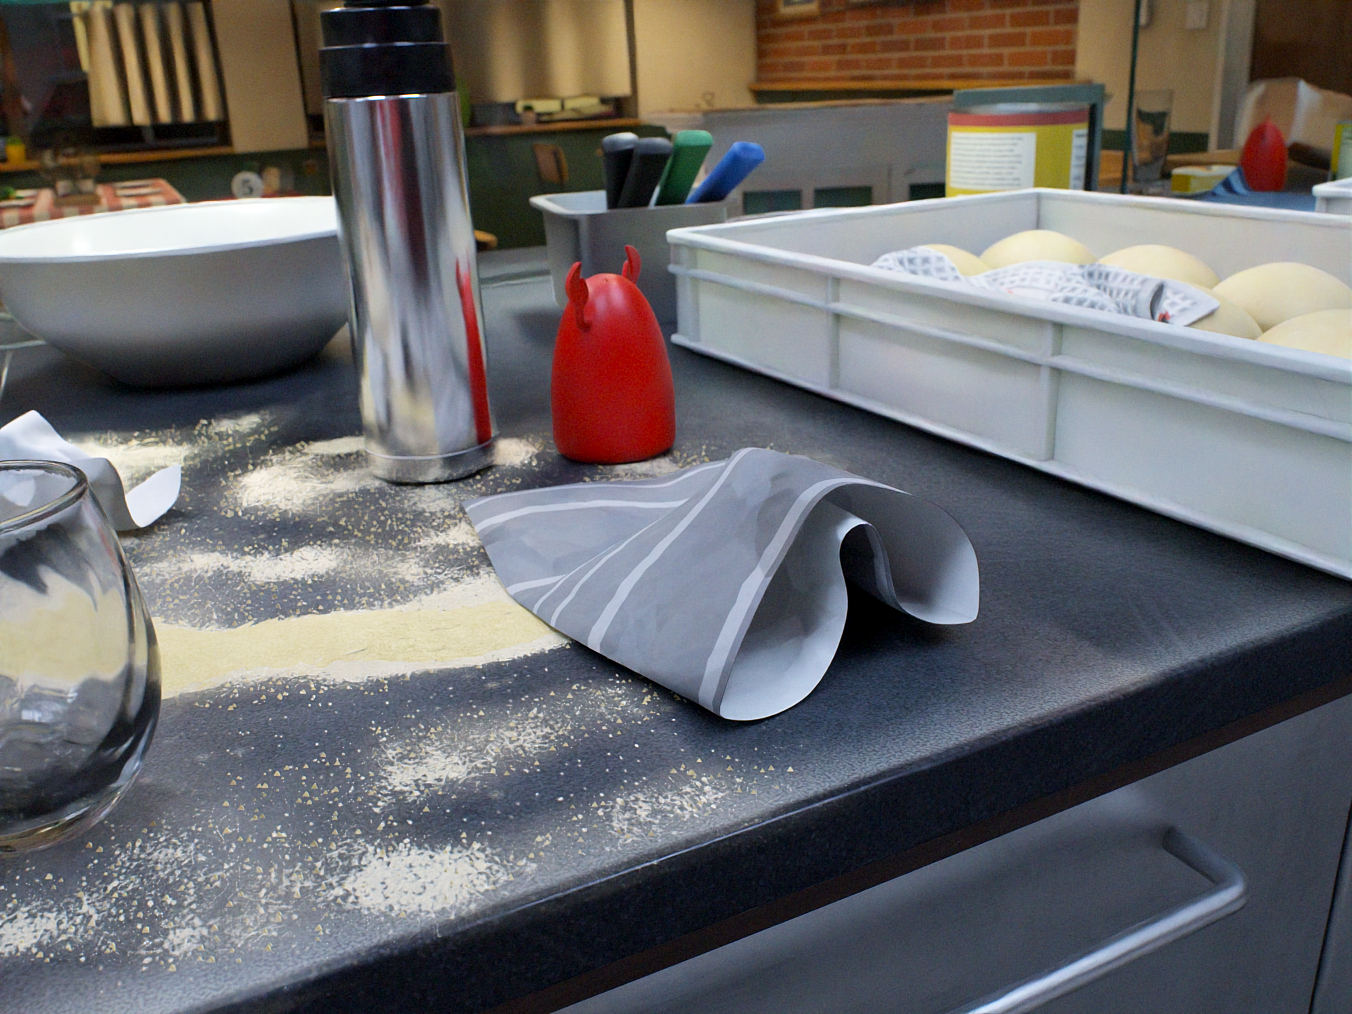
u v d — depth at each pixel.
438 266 0.596
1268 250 0.869
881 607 0.470
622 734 0.388
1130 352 0.537
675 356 0.893
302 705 0.415
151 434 0.753
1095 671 0.413
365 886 0.319
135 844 0.341
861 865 0.362
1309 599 0.459
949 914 0.436
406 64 0.562
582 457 0.650
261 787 0.367
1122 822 0.468
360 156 0.573
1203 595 0.467
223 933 0.303
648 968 0.351
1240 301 0.795
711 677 0.384
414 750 0.384
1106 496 0.575
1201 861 0.469
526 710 0.405
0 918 0.311
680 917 0.335
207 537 0.574
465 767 0.372
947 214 1.004
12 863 0.334
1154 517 0.547
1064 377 0.575
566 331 0.640
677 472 0.620
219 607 0.496
